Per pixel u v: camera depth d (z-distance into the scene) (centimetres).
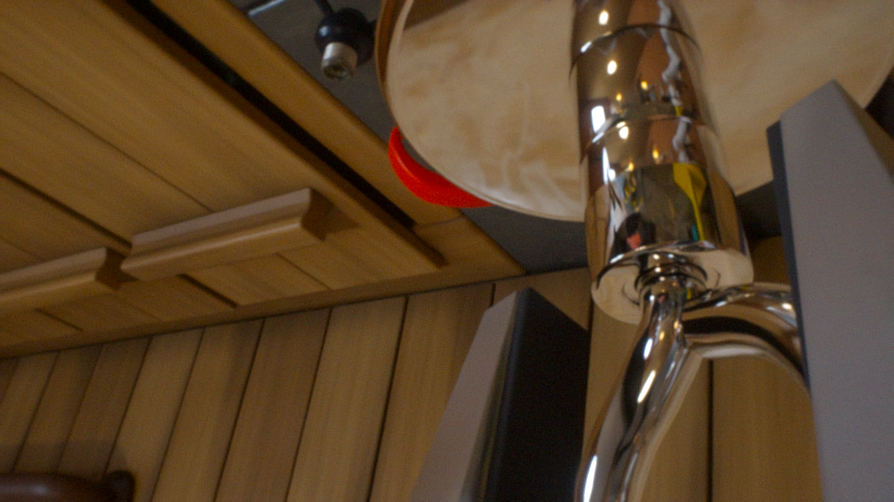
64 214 71.4
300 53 50.6
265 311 87.4
